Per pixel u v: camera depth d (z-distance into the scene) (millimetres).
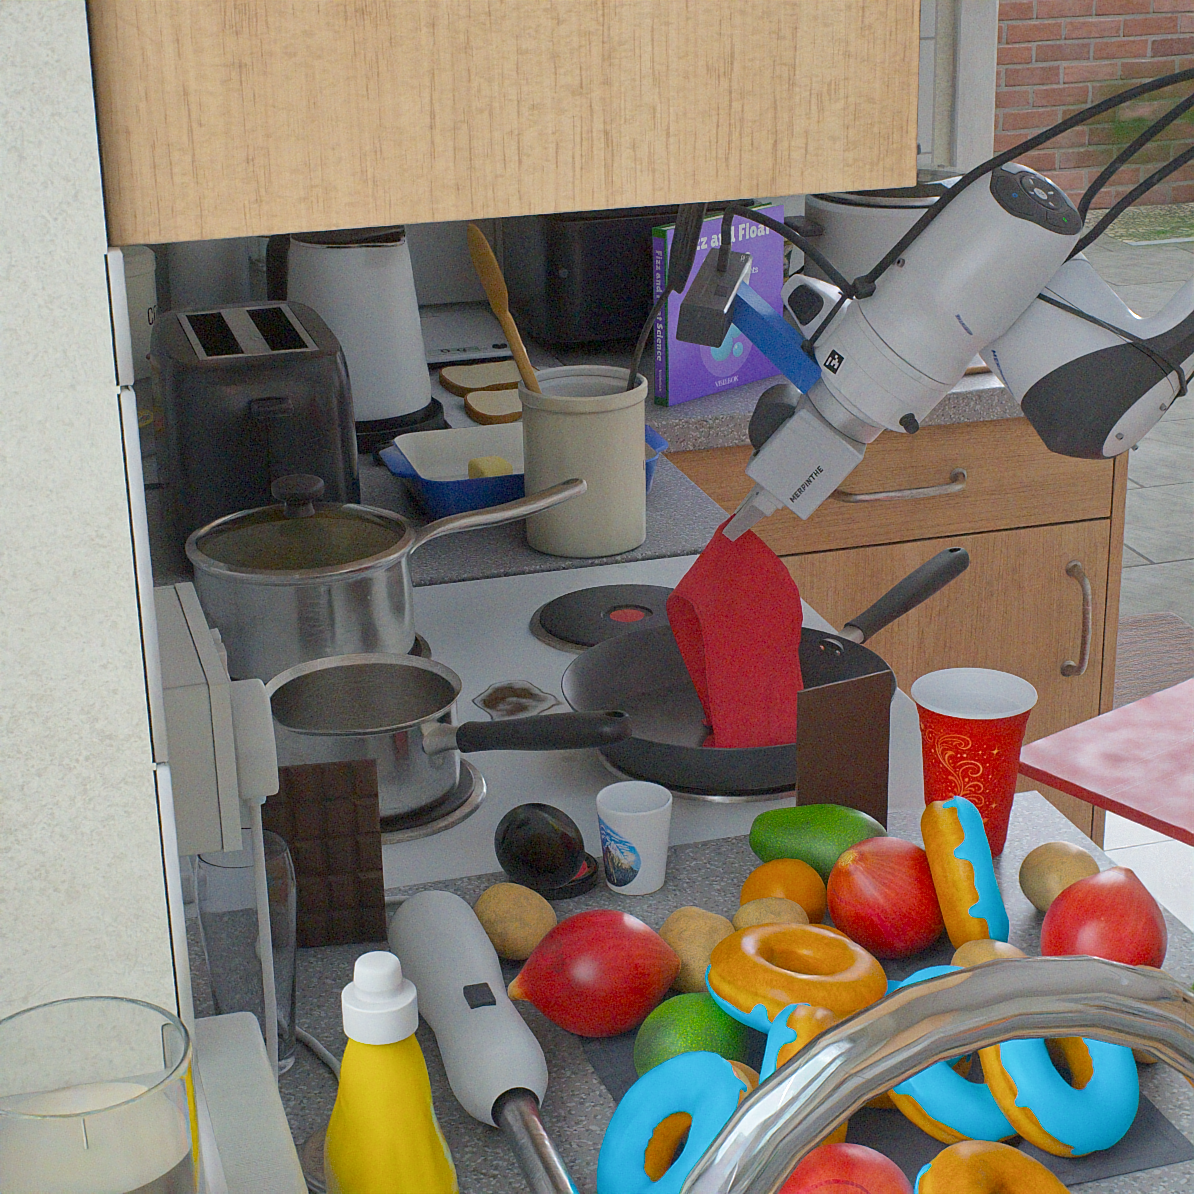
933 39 3041
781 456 1526
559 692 1761
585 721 1451
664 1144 1116
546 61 860
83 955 918
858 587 2623
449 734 1524
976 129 3092
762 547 1597
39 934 909
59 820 896
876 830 1414
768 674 1615
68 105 807
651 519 2135
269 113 838
